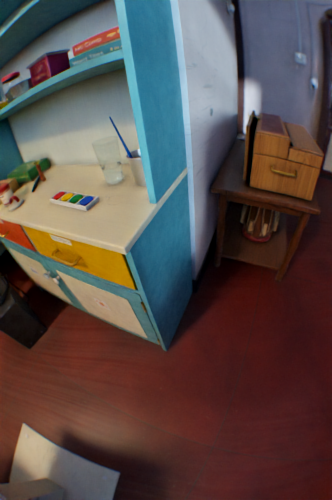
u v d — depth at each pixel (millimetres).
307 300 927
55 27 289
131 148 585
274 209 757
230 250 1081
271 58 1334
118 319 768
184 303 943
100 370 817
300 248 1168
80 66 257
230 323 917
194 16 304
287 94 1578
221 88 700
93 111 521
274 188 703
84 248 459
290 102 1631
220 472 473
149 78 286
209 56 483
